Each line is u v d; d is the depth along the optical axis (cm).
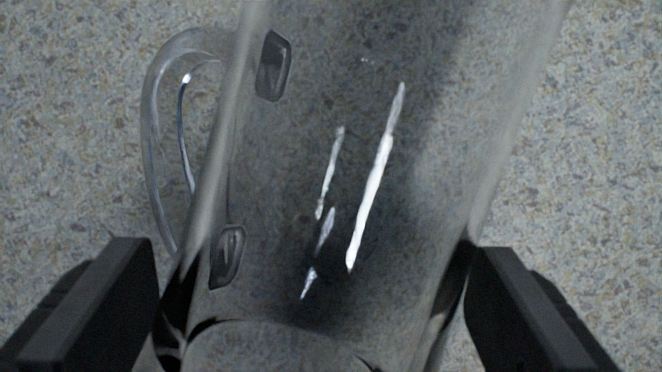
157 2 14.7
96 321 7.4
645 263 15.1
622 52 14.8
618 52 14.8
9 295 15.1
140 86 14.8
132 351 9.0
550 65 14.8
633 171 15.0
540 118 14.9
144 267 9.5
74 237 15.0
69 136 14.9
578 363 6.8
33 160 14.9
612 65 14.8
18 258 15.1
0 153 14.9
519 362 7.8
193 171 14.9
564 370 6.7
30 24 14.7
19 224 15.0
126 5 14.7
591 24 14.8
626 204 15.0
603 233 15.1
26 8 14.7
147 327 9.8
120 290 8.3
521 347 7.8
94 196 15.0
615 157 15.0
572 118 14.9
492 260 9.3
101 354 7.7
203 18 14.7
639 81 14.8
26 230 15.0
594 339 7.9
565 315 8.4
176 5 14.7
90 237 15.0
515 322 8.1
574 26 14.8
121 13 14.7
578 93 14.9
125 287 8.6
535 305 8.0
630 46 14.8
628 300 15.2
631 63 14.8
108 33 14.7
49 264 15.1
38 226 15.0
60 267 15.1
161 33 14.7
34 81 14.8
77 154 14.9
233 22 14.7
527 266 15.1
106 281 8.1
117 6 14.7
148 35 14.7
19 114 14.8
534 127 14.9
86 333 7.1
